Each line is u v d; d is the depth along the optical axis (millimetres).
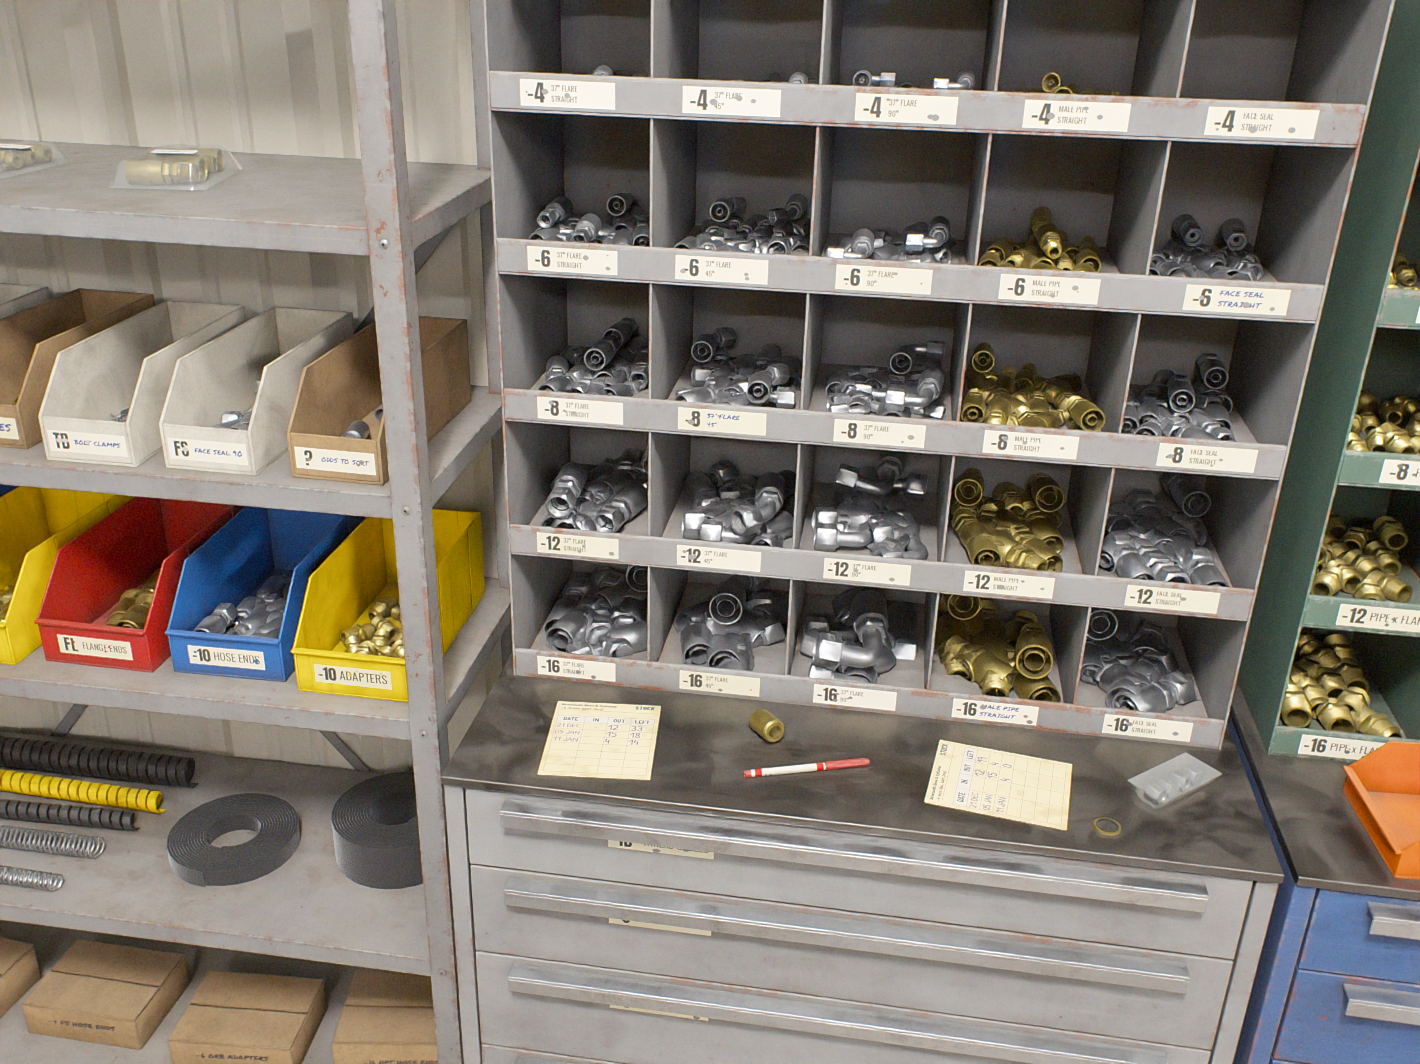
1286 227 1467
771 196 1660
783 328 1729
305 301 1830
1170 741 1559
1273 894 1369
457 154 1711
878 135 1609
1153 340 1660
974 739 1561
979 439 1441
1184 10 1269
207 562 1755
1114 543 1584
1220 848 1387
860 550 1619
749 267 1401
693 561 1559
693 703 1619
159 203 1433
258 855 1912
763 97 1326
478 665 1760
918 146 1607
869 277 1385
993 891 1424
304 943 1793
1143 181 1403
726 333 1694
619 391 1564
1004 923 1440
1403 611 1447
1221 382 1595
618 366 1644
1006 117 1298
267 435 1538
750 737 1554
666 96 1341
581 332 1775
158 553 1947
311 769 2153
